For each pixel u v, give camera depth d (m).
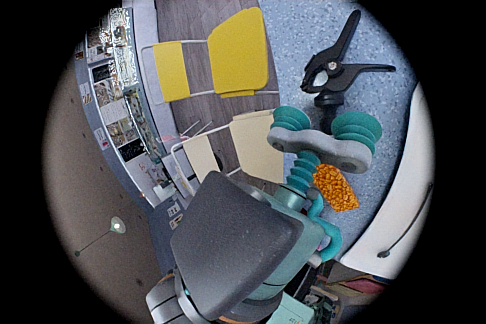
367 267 0.095
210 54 0.472
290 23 0.070
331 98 0.074
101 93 2.290
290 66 0.105
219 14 0.595
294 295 0.328
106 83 2.243
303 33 0.071
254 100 0.951
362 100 0.068
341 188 0.115
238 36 0.325
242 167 0.788
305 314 0.167
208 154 0.663
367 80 0.055
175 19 0.916
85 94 1.628
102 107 2.493
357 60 0.052
